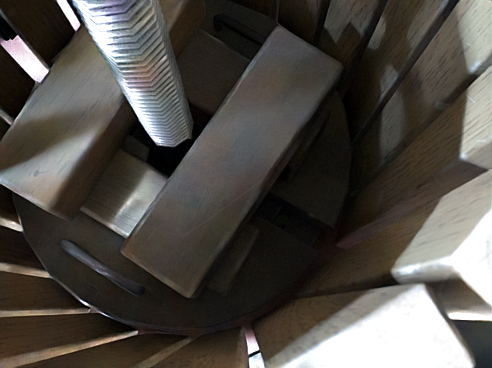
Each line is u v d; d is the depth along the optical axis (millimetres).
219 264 389
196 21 416
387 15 343
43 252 449
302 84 369
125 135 407
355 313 130
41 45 472
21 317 314
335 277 299
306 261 446
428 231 166
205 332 493
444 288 139
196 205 354
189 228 351
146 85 284
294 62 372
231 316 439
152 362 282
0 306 311
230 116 365
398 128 346
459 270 121
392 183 323
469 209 140
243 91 368
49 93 369
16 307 332
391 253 195
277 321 273
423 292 118
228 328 493
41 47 474
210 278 390
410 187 271
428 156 257
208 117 426
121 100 369
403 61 337
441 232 148
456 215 149
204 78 423
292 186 458
